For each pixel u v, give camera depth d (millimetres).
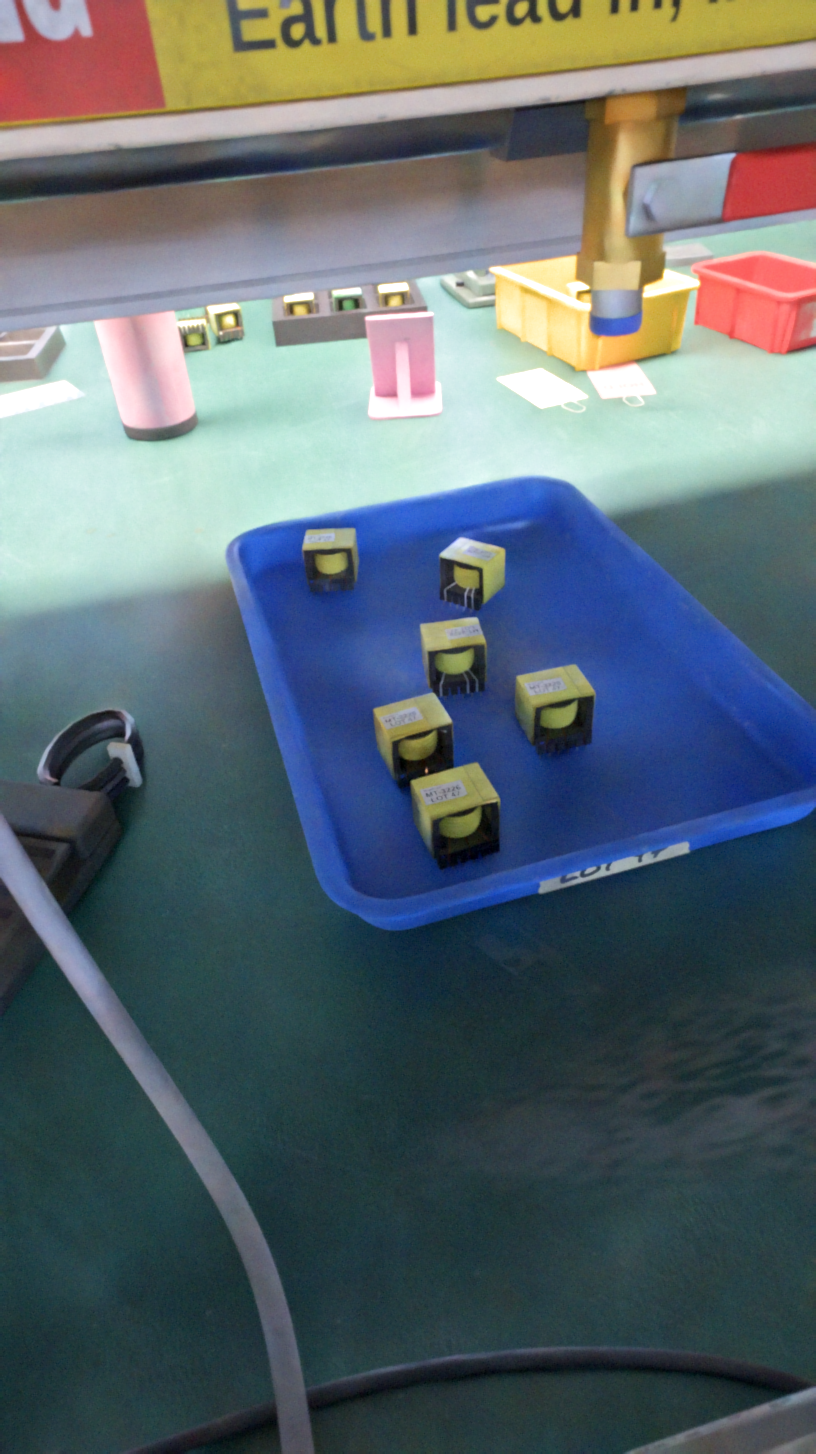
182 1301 279
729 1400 252
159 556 649
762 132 383
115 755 447
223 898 399
